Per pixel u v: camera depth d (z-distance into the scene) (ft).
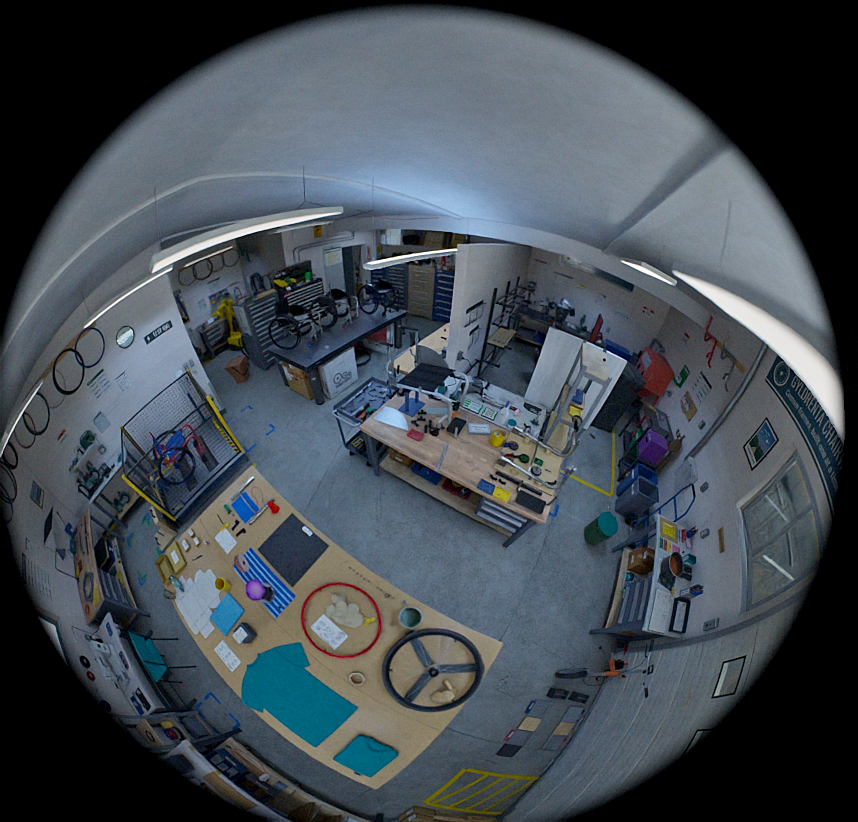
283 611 3.841
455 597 6.565
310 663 3.105
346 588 4.432
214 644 2.761
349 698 2.644
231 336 16.715
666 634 2.495
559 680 4.043
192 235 6.549
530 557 7.412
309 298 14.764
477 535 8.087
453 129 1.787
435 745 2.759
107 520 5.145
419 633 3.616
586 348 5.948
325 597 4.232
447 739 2.932
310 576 4.522
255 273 15.063
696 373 6.671
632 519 7.560
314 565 4.715
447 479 8.778
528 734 2.636
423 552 7.650
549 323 15.223
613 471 9.889
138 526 6.191
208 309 15.473
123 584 3.491
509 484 6.252
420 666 3.303
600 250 7.654
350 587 4.457
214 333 15.604
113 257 1.910
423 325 19.653
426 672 3.007
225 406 12.324
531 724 2.937
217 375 14.715
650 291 7.200
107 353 4.320
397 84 0.739
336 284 17.849
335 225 14.222
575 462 10.329
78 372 2.983
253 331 12.637
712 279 0.776
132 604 3.163
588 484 9.445
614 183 1.798
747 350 2.885
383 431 7.437
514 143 1.855
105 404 4.843
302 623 3.666
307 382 11.997
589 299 13.863
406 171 4.023
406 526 8.300
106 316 3.624
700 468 5.197
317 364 10.714
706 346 5.839
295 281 13.347
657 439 7.505
